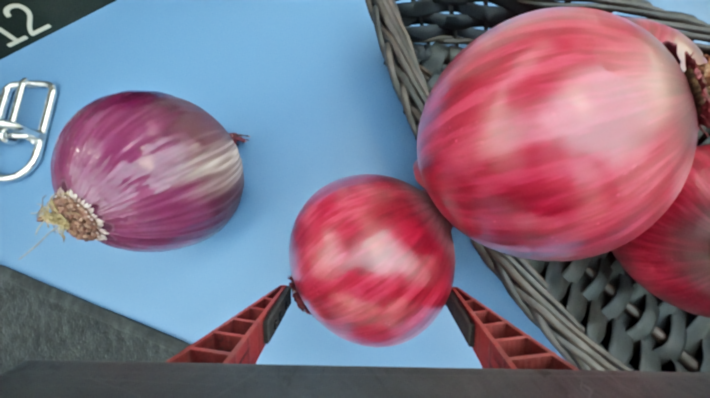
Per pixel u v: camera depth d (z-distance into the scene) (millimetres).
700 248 116
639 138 62
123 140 113
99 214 112
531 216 73
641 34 69
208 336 94
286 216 184
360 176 130
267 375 51
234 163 144
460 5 183
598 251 79
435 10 185
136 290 173
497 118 70
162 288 173
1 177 181
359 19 219
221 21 216
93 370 52
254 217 184
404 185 127
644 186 65
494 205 77
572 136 64
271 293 129
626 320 169
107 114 116
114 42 210
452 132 80
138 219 117
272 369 52
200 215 132
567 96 64
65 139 114
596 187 65
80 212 109
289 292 136
